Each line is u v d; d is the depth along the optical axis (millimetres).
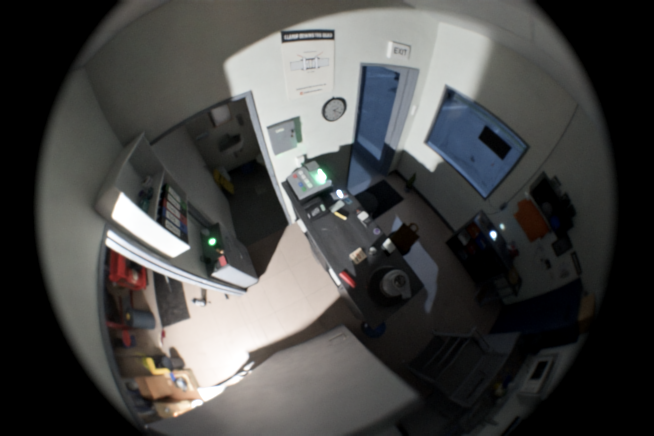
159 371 714
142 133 576
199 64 597
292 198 1742
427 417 580
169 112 690
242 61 758
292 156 1698
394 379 270
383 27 901
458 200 2203
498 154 1299
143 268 1828
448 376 741
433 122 2013
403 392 195
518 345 565
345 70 1195
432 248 2411
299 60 951
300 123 1441
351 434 110
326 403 267
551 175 637
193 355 1320
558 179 545
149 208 670
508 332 948
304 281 2187
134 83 346
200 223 1569
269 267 2286
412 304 1942
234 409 253
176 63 483
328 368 569
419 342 1600
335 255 1405
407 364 1343
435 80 1574
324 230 1538
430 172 2531
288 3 523
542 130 582
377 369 375
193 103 774
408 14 785
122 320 1073
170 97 623
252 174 3347
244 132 2874
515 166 1116
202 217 1625
